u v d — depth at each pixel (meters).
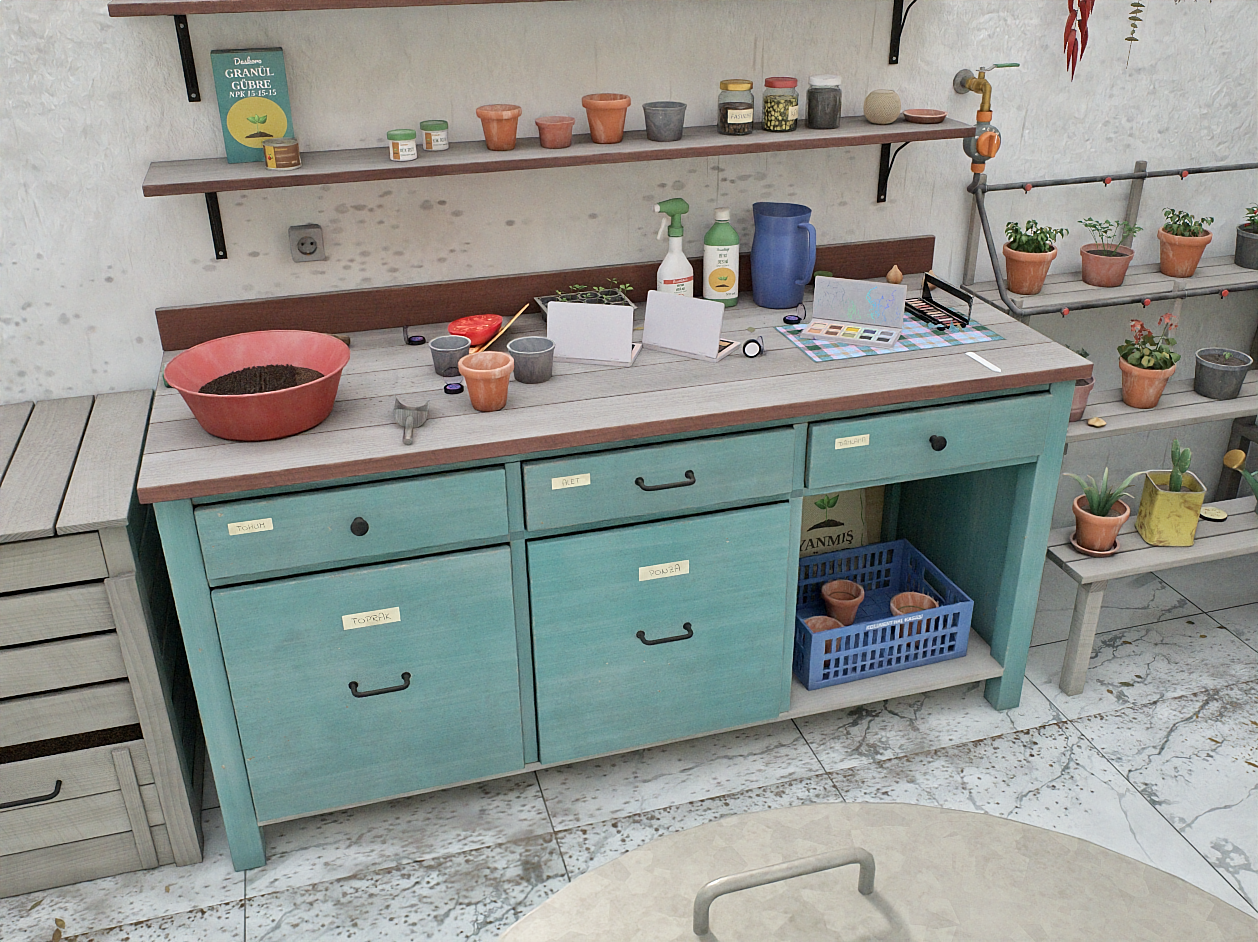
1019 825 0.849
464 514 2.033
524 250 2.530
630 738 2.363
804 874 0.766
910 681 2.568
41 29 2.098
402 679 2.146
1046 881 0.801
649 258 2.620
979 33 2.610
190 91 2.203
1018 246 2.758
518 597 2.161
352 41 2.252
